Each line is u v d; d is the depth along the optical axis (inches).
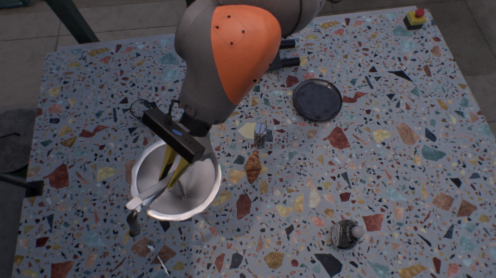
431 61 51.75
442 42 53.39
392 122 47.10
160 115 19.50
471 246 39.76
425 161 44.51
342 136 46.18
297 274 38.50
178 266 38.93
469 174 43.69
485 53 91.54
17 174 61.74
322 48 52.96
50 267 38.94
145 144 45.78
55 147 45.64
